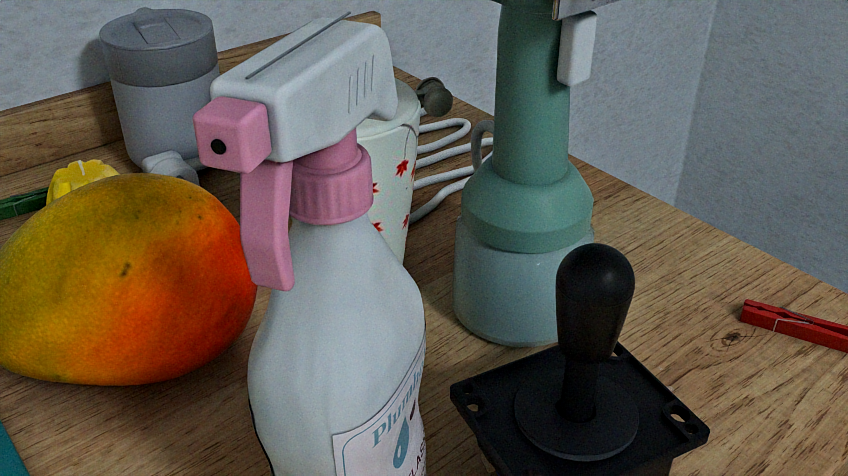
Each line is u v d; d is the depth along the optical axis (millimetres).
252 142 218
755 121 1293
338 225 282
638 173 1354
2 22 633
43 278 411
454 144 718
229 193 650
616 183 664
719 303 539
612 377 414
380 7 861
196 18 652
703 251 587
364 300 293
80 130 695
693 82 1338
